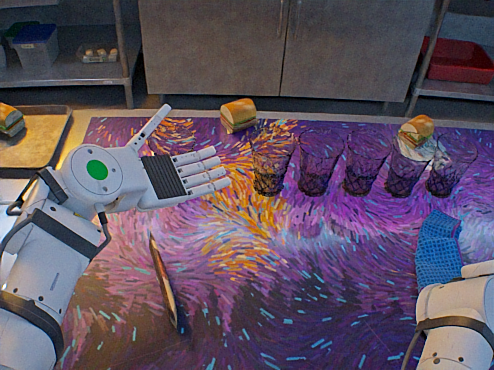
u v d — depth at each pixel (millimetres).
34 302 434
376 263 873
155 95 2728
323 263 868
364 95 2507
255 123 1133
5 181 975
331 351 744
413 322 786
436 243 878
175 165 718
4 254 841
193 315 779
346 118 1189
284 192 991
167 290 744
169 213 934
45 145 1062
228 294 812
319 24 2179
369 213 961
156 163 673
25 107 1130
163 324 764
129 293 801
